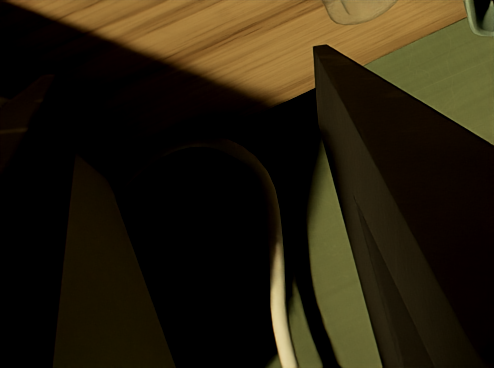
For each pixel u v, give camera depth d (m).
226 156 0.502
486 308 0.081
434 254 0.087
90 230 0.370
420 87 0.504
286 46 0.429
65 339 0.305
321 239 0.482
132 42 0.385
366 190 0.107
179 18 0.385
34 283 0.108
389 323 0.107
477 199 0.094
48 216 0.114
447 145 0.103
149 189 0.501
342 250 0.479
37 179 0.111
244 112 0.457
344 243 0.480
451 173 0.098
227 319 0.474
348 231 0.122
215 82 0.429
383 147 0.103
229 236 0.488
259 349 0.467
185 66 0.411
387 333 0.109
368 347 0.462
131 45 0.386
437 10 0.454
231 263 0.483
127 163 0.452
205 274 0.482
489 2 0.446
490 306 0.081
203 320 0.475
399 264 0.097
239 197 0.494
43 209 0.112
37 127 0.112
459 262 0.086
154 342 0.379
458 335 0.081
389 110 0.109
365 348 0.462
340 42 0.443
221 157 0.502
